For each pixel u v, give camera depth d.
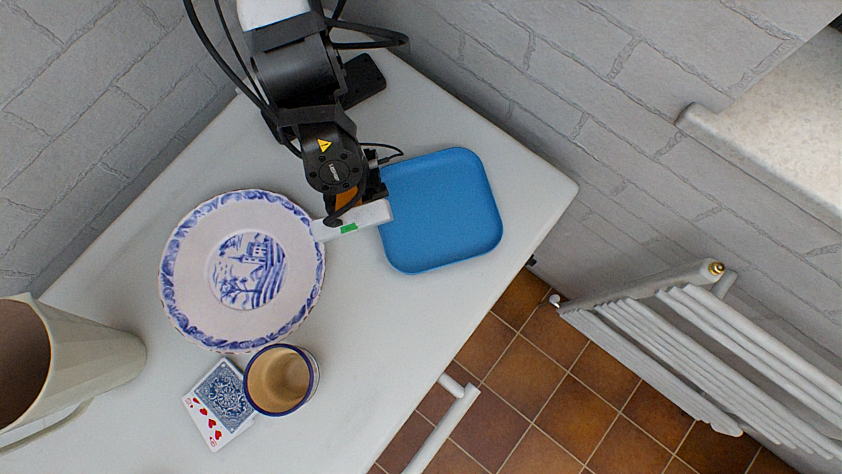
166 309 0.612
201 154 0.699
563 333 1.460
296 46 0.415
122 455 0.602
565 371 1.433
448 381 0.638
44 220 0.702
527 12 0.547
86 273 0.659
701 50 0.435
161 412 0.613
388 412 0.610
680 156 0.575
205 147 0.702
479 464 1.374
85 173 0.709
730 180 0.552
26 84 0.561
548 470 1.368
